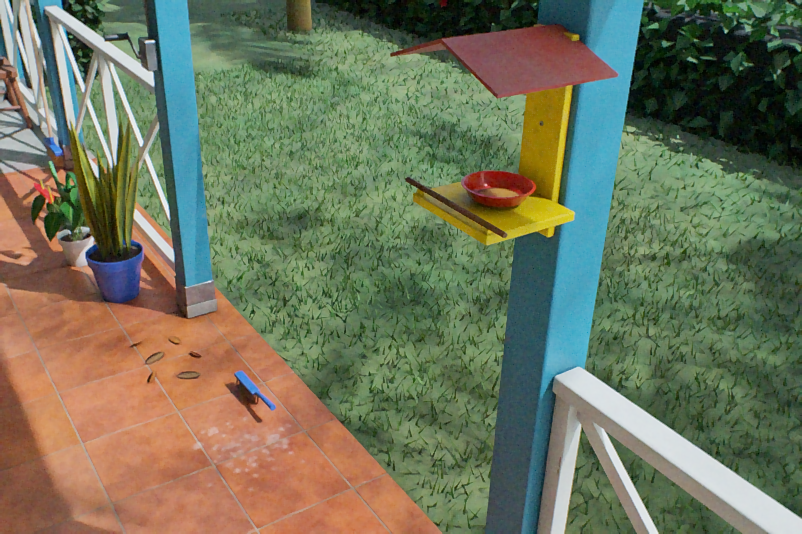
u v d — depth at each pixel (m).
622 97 1.340
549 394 1.568
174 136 3.113
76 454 2.707
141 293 3.649
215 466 2.675
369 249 4.094
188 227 3.301
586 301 1.513
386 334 3.411
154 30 2.947
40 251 3.983
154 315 3.488
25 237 4.113
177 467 2.663
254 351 3.265
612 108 1.338
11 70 5.367
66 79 4.684
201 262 3.399
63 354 3.215
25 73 6.531
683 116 6.127
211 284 3.464
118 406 2.935
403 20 8.863
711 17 6.001
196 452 2.729
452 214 1.308
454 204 1.303
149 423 2.856
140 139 3.703
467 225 1.275
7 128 5.565
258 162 5.097
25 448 2.728
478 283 3.814
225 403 2.965
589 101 1.301
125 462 2.679
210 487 2.586
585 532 2.449
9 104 6.037
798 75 5.314
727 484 1.296
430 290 3.782
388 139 5.614
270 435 2.814
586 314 1.529
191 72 3.050
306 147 5.375
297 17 8.529
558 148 1.329
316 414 2.922
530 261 1.481
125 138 3.247
